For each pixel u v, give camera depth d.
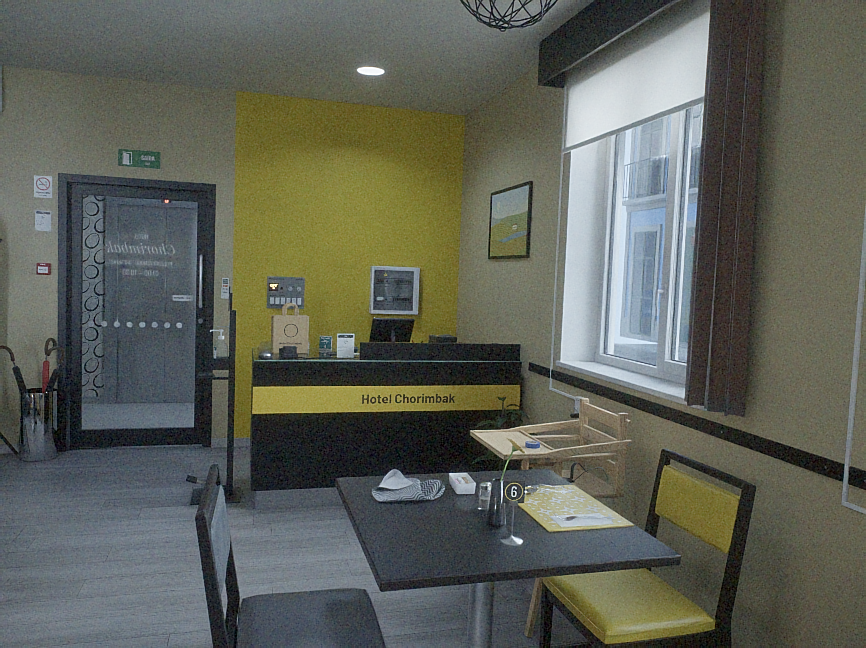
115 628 2.699
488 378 4.387
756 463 2.471
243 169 5.393
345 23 3.806
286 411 4.048
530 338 4.430
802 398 2.274
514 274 4.714
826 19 2.211
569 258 3.974
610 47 3.471
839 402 2.133
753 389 2.492
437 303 5.910
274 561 3.377
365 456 4.204
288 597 2.051
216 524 1.726
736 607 2.555
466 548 1.754
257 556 3.428
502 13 3.574
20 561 3.265
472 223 5.604
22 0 3.655
